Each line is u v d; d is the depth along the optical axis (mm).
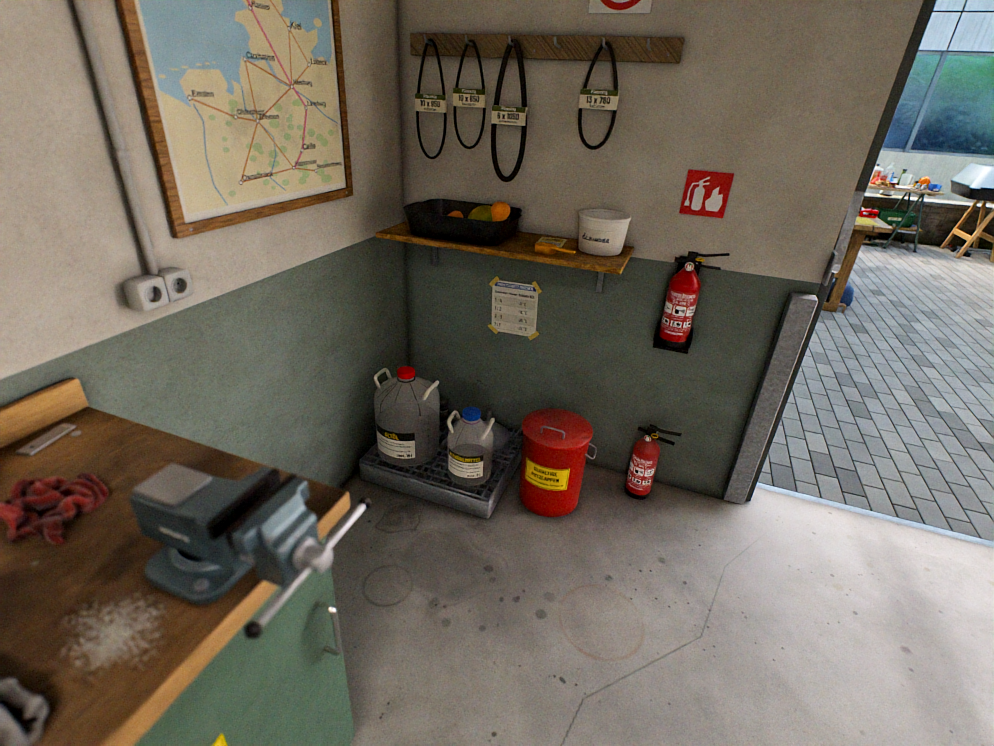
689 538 2098
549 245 1851
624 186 1904
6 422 1002
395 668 1571
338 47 1651
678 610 1798
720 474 2263
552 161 1957
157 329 1287
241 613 734
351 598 1779
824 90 1582
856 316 4484
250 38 1351
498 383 2482
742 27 1588
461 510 2170
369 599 1778
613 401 2300
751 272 1873
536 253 1829
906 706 1542
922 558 2062
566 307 2189
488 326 2364
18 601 717
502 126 1969
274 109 1474
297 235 1680
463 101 1926
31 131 964
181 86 1205
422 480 2184
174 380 1363
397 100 2046
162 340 1306
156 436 1060
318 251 1793
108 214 1122
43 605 714
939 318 4533
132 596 732
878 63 1512
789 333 1854
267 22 1390
